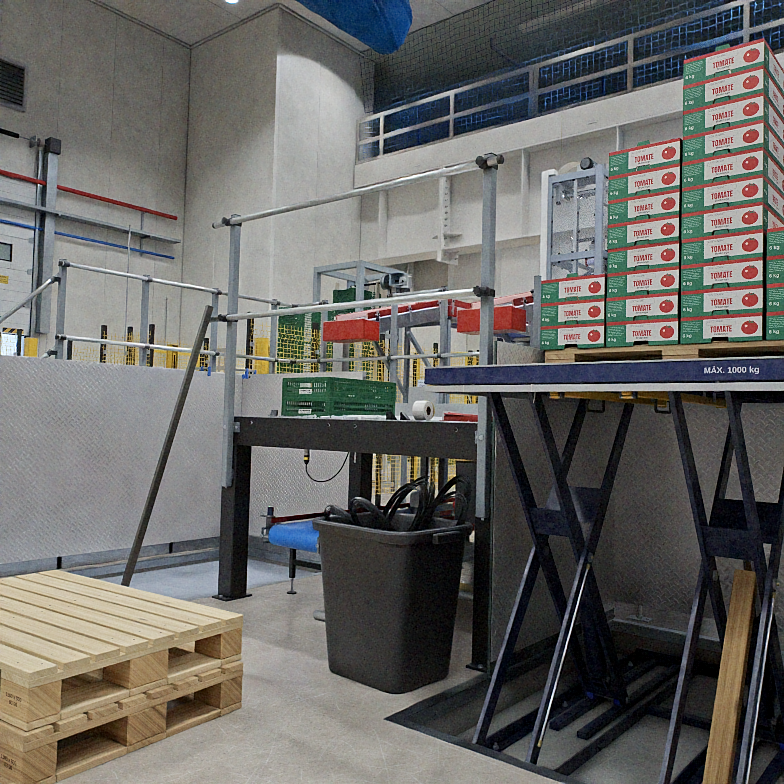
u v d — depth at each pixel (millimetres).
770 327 2776
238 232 4266
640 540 3935
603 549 3912
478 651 3157
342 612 2981
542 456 3398
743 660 2400
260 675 2991
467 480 3206
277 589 4496
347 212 16938
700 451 3765
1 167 13960
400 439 3481
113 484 5195
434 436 3359
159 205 16580
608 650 2980
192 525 5700
